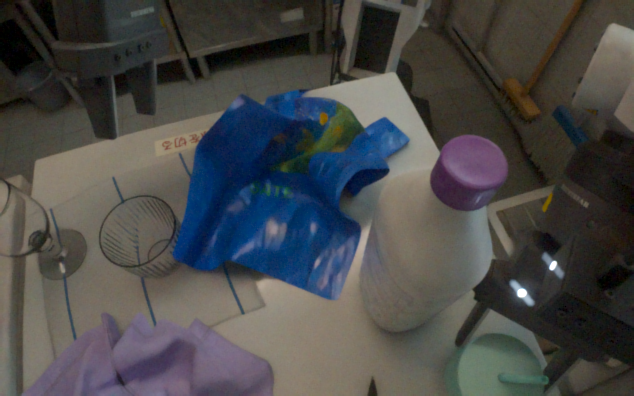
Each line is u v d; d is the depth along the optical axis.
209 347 0.411
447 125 1.618
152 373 0.389
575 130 1.196
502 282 0.291
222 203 0.482
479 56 1.617
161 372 0.393
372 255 0.325
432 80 1.748
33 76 1.677
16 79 1.603
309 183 0.485
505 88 1.482
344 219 0.476
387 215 0.266
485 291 0.300
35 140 1.653
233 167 0.482
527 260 0.275
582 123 1.231
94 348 0.389
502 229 1.015
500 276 0.299
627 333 0.170
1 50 1.541
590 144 0.247
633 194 0.215
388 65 0.771
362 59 0.838
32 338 0.418
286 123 0.465
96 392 0.360
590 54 1.115
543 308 0.196
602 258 0.193
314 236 0.460
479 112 1.649
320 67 1.807
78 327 0.423
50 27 1.895
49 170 0.535
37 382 0.391
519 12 1.371
